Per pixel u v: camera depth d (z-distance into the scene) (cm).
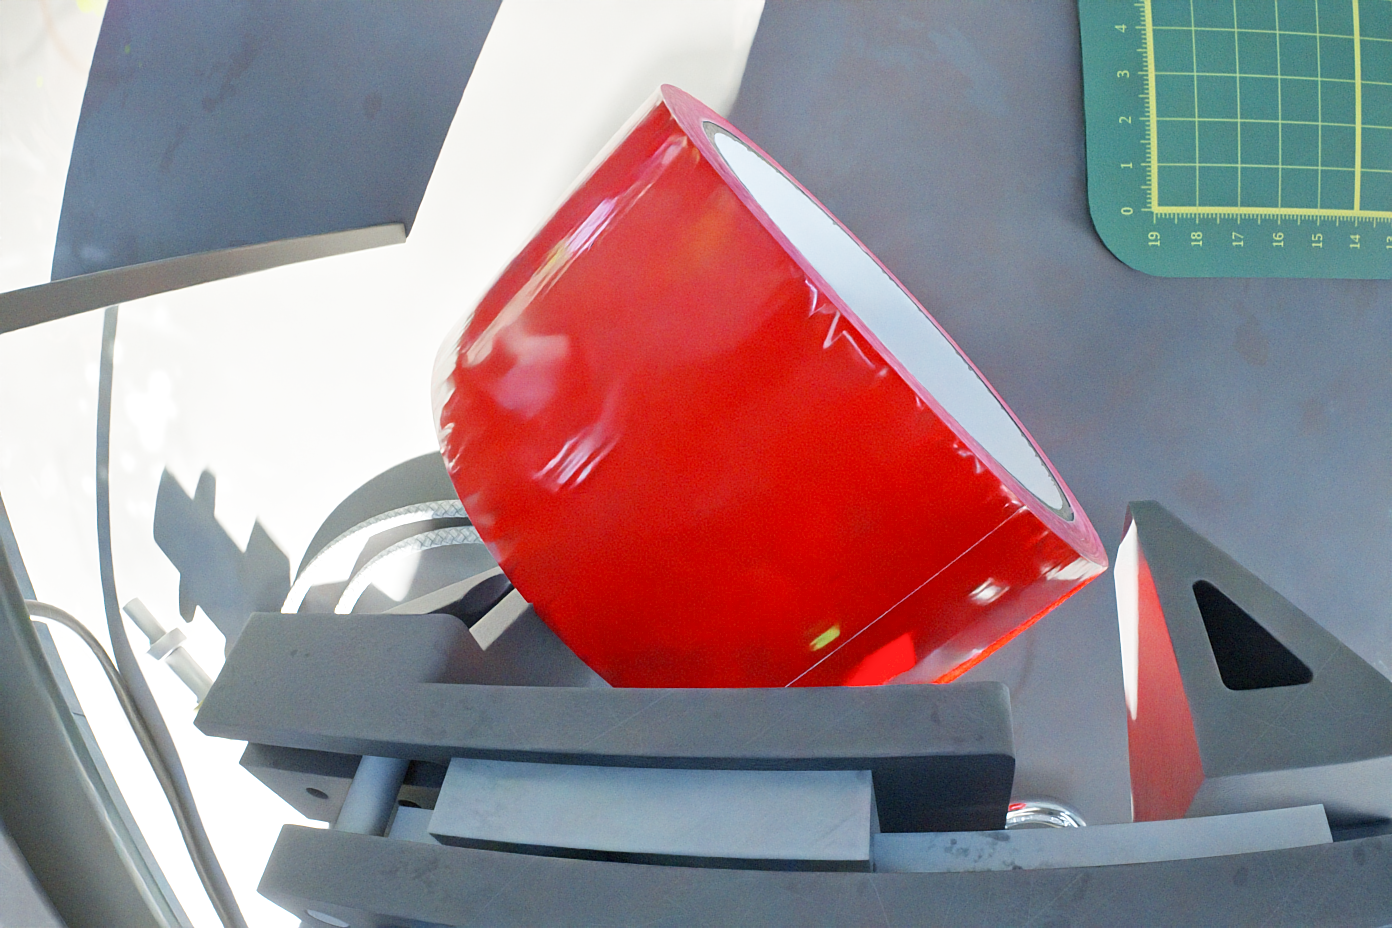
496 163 18.8
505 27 17.6
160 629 25.3
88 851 11.0
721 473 9.2
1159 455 18.5
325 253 16.6
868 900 5.6
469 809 7.1
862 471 8.9
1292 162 15.4
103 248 21.5
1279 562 18.8
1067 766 22.0
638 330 9.4
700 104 13.7
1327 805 8.4
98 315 22.4
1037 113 16.4
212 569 25.0
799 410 8.8
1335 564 18.6
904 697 6.9
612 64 17.6
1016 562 9.7
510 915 6.0
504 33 17.7
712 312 9.0
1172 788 9.2
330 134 19.2
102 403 23.6
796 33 16.7
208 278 13.2
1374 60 14.2
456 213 19.4
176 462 23.8
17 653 9.5
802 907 5.7
